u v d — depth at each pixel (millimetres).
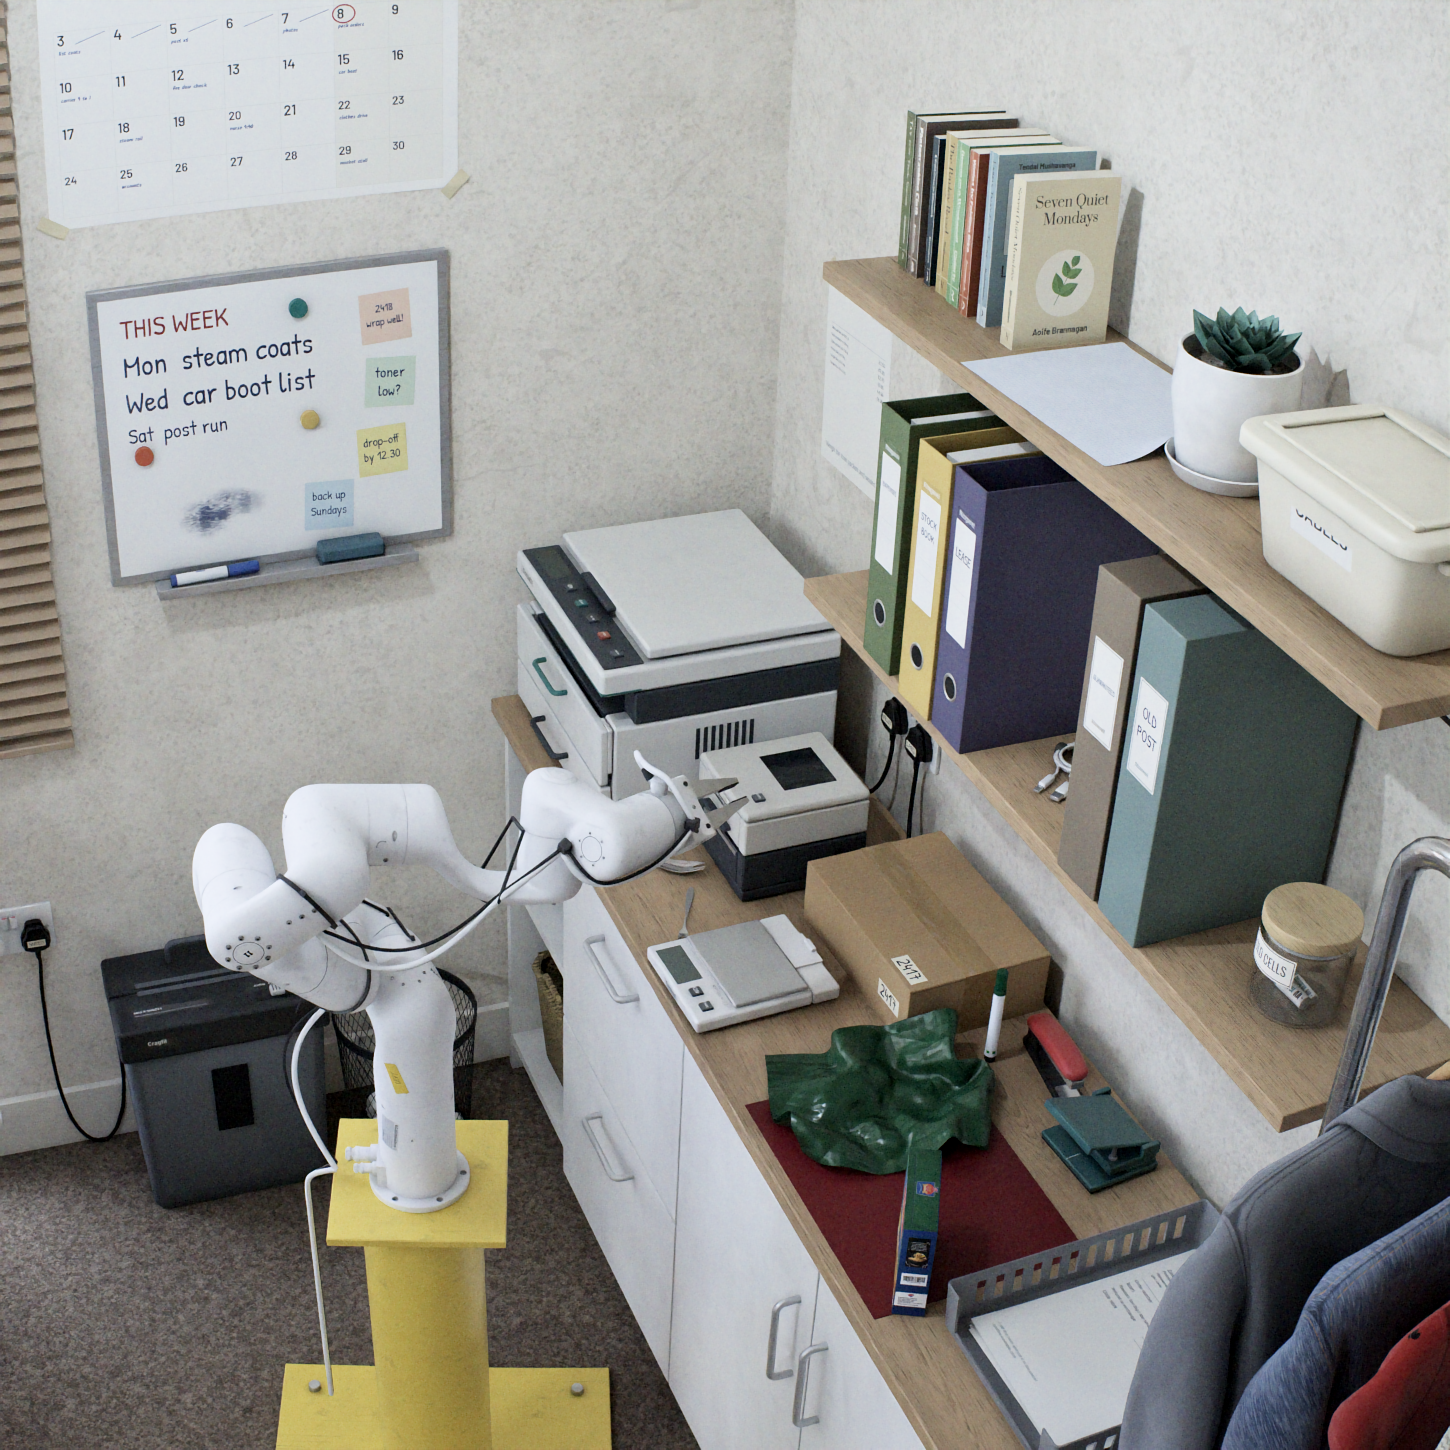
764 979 2661
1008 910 2697
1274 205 1978
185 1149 3275
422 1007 2328
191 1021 3147
